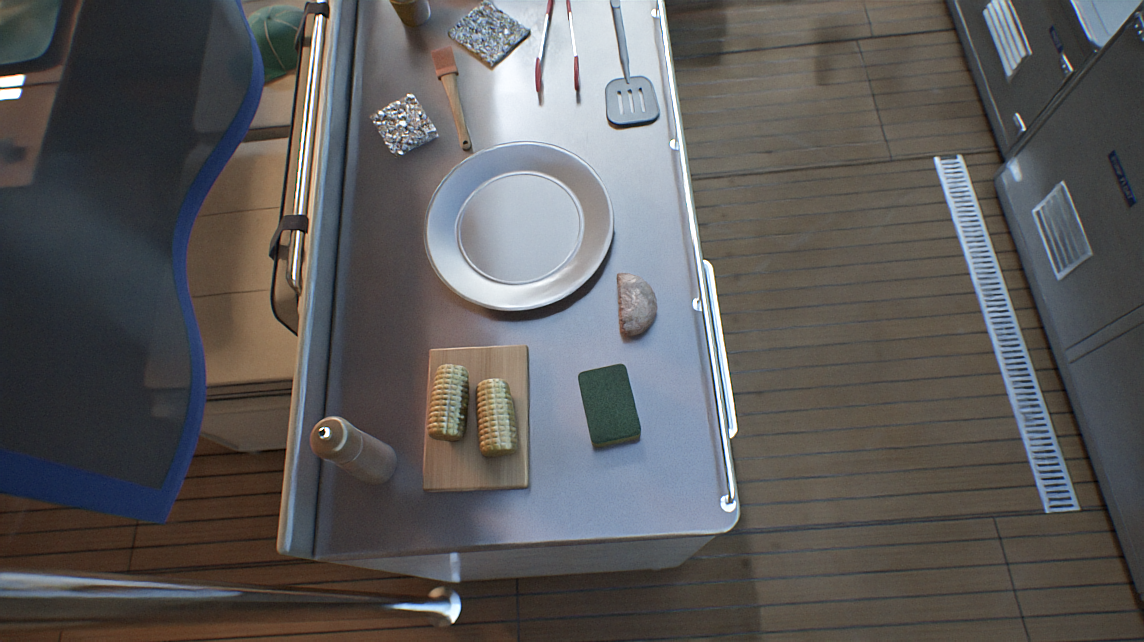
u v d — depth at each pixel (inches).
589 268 38.80
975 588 63.36
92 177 25.29
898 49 87.26
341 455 30.36
